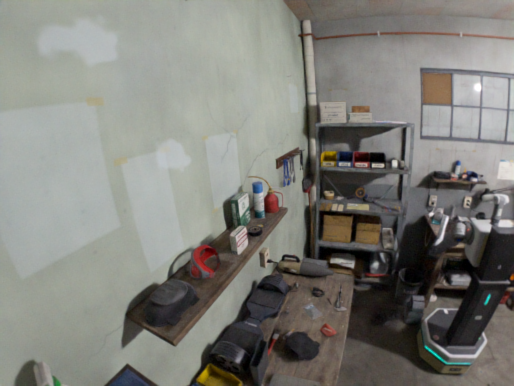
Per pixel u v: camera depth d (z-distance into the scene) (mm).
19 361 280
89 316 457
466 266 1911
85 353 428
